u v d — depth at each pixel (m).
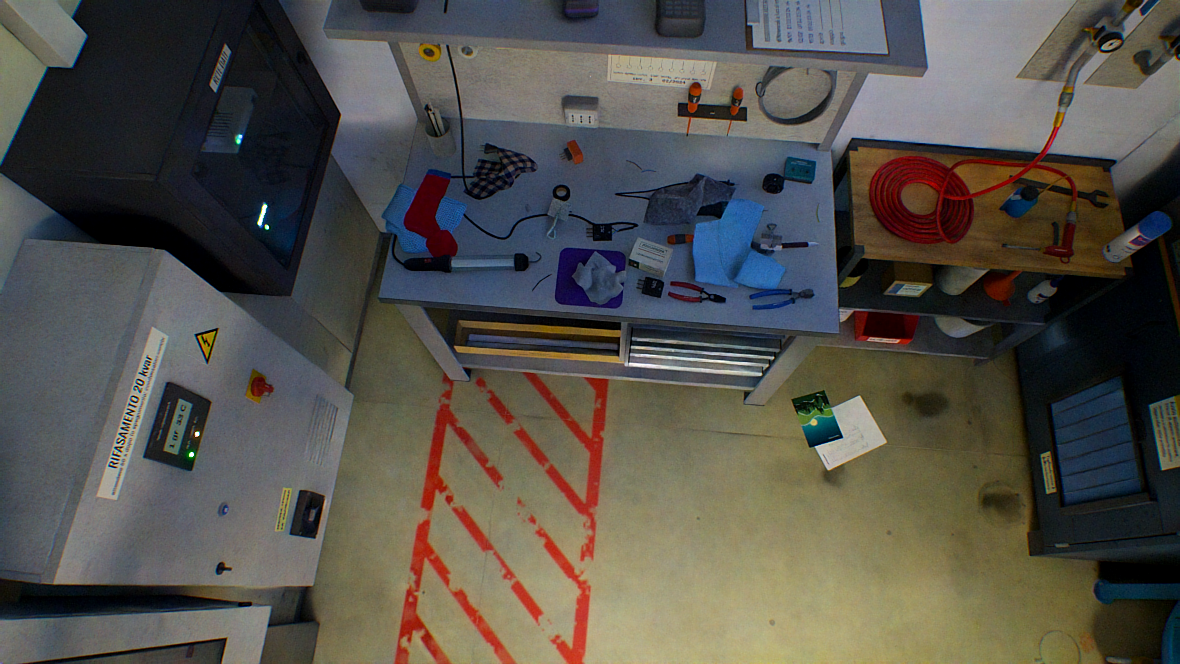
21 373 1.111
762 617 2.464
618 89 1.912
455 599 2.490
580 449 2.689
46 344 1.130
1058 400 2.397
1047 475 2.451
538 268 1.976
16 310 1.153
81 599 1.332
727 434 2.708
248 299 1.980
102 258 1.188
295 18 1.832
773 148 2.123
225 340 1.407
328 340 2.552
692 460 2.672
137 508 1.173
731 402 2.755
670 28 1.411
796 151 2.119
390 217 2.005
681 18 1.394
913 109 1.962
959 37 1.696
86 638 1.099
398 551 2.551
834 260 1.983
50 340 1.133
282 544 1.724
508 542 2.563
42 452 1.064
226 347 1.413
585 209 2.046
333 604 2.483
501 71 1.883
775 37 1.434
